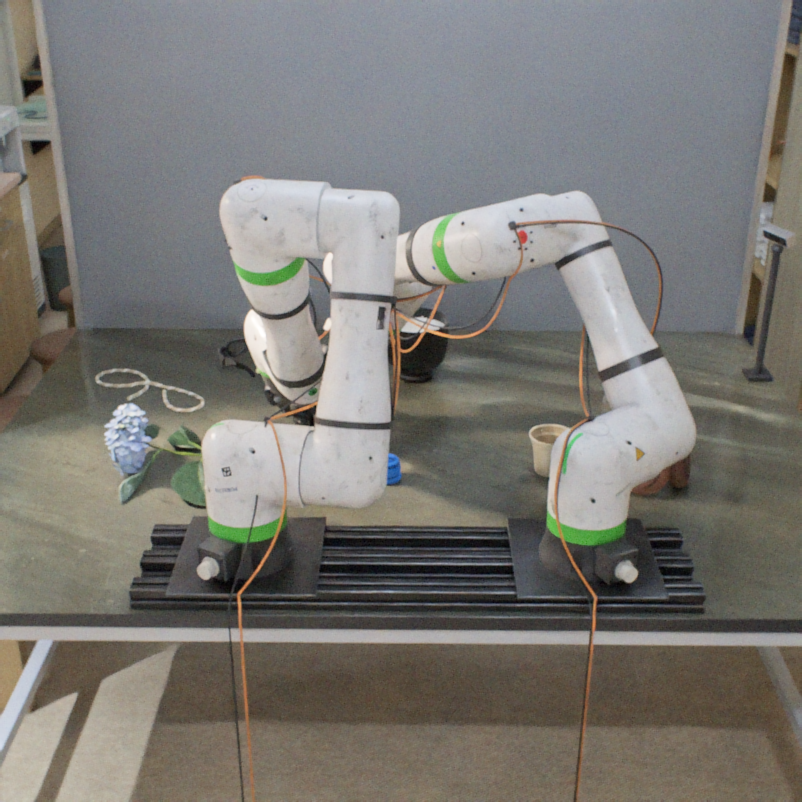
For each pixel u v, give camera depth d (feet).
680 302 9.826
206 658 9.766
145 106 9.120
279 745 8.796
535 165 9.303
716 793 8.349
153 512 7.112
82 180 9.395
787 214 13.316
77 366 9.207
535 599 6.042
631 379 6.319
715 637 6.215
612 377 6.379
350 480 5.855
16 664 8.890
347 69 8.976
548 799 8.291
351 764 8.610
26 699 8.248
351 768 8.572
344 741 8.838
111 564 6.577
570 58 8.922
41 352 12.652
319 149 9.261
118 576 6.466
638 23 8.800
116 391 8.766
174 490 7.366
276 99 9.085
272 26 8.835
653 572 6.249
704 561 6.623
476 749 8.761
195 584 6.132
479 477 7.535
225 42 8.892
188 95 9.078
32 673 8.482
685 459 7.298
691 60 8.920
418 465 7.686
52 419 8.315
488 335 9.848
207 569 5.994
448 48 8.897
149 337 9.784
